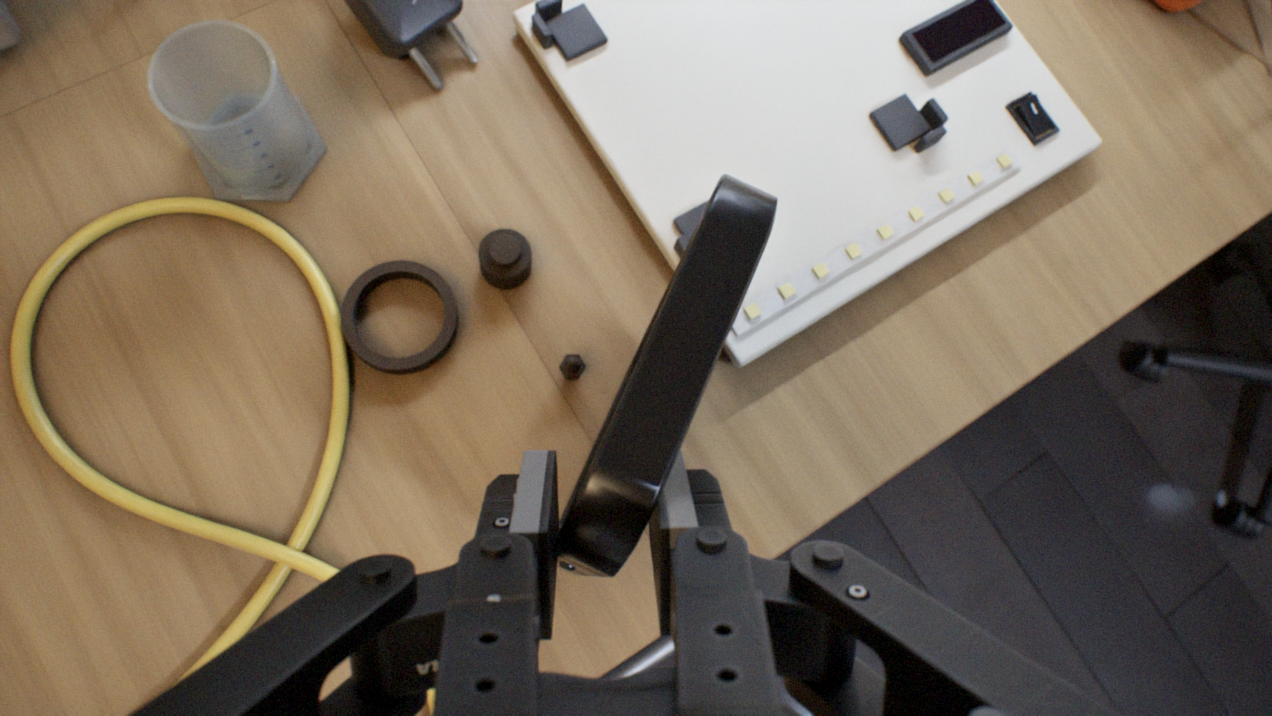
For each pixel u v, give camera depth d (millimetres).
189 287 324
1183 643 1223
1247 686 1218
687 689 103
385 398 323
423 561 309
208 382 316
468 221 345
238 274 328
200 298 324
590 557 163
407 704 137
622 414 160
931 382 353
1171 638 1223
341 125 349
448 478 318
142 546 299
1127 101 403
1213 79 414
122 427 308
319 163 344
